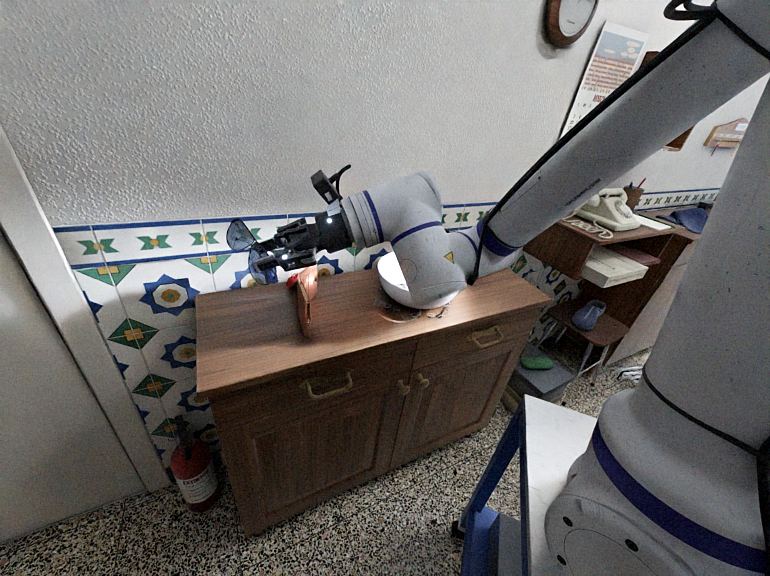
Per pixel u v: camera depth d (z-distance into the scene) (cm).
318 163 81.0
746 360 22.5
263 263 53.7
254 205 79.4
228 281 86.2
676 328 26.8
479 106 92.9
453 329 85.3
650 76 34.9
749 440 23.6
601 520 31.4
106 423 93.2
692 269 25.9
